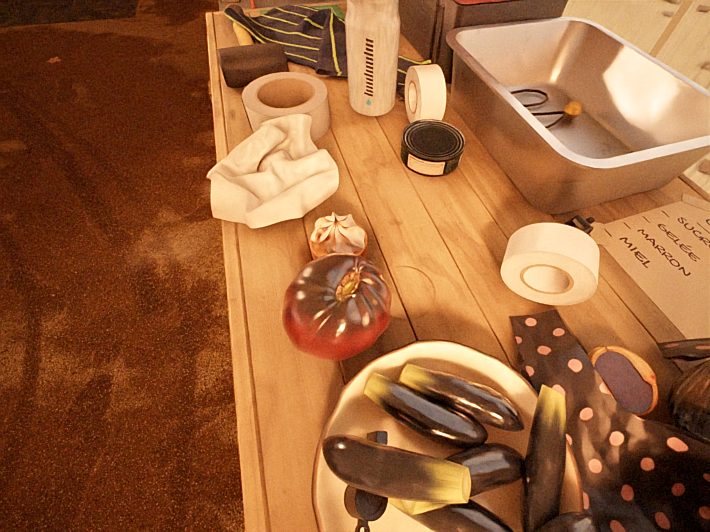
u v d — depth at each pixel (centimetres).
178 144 160.2
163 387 96.5
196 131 166.7
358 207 40.4
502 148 43.7
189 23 238.9
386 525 22.3
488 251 37.4
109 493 81.9
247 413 26.7
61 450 86.5
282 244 36.7
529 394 25.4
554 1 52.5
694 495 24.1
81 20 233.6
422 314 32.5
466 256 36.9
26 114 168.4
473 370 27.6
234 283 33.6
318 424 26.5
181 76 196.4
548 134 34.3
